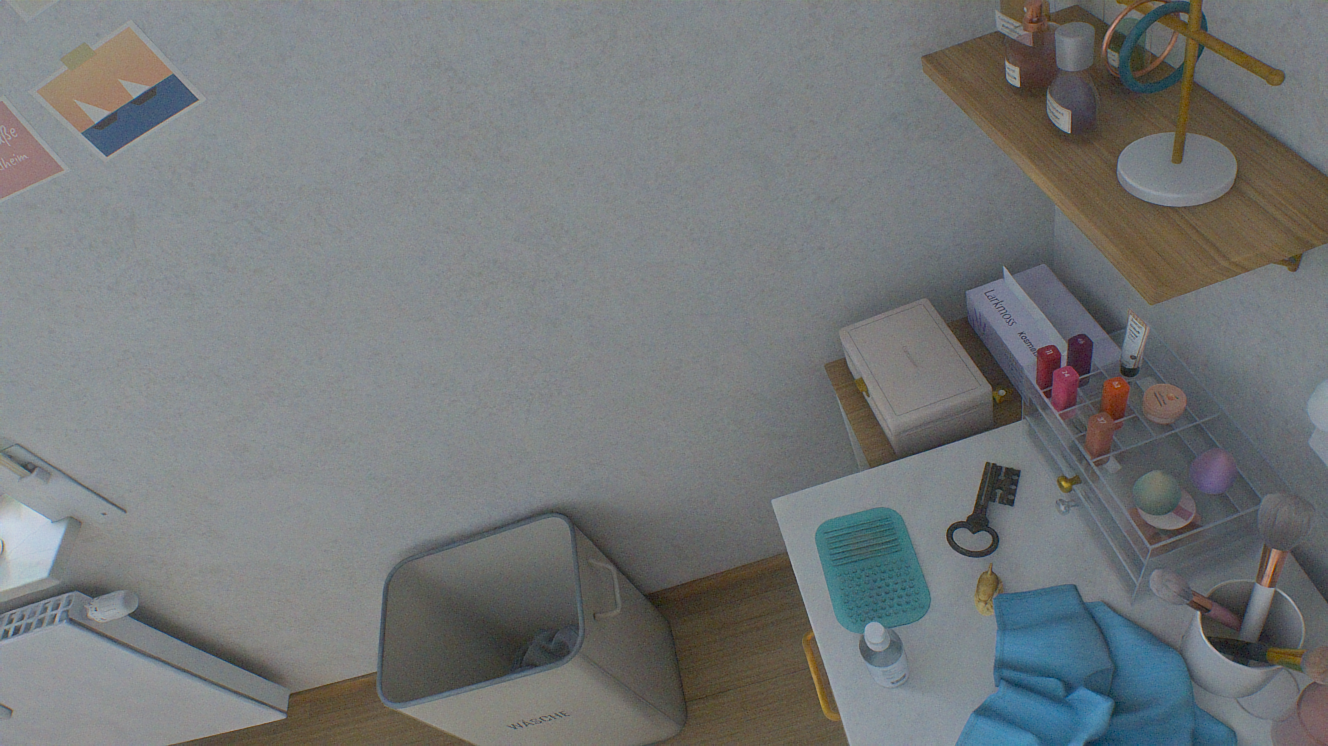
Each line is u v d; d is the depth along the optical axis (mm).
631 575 1626
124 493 1171
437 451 1218
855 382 1020
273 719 1656
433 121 811
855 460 1437
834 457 1417
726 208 959
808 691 1504
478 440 1214
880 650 693
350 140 810
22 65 678
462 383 1113
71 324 916
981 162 970
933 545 850
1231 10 553
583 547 1330
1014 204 1031
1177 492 661
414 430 1172
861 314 1143
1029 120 668
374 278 950
